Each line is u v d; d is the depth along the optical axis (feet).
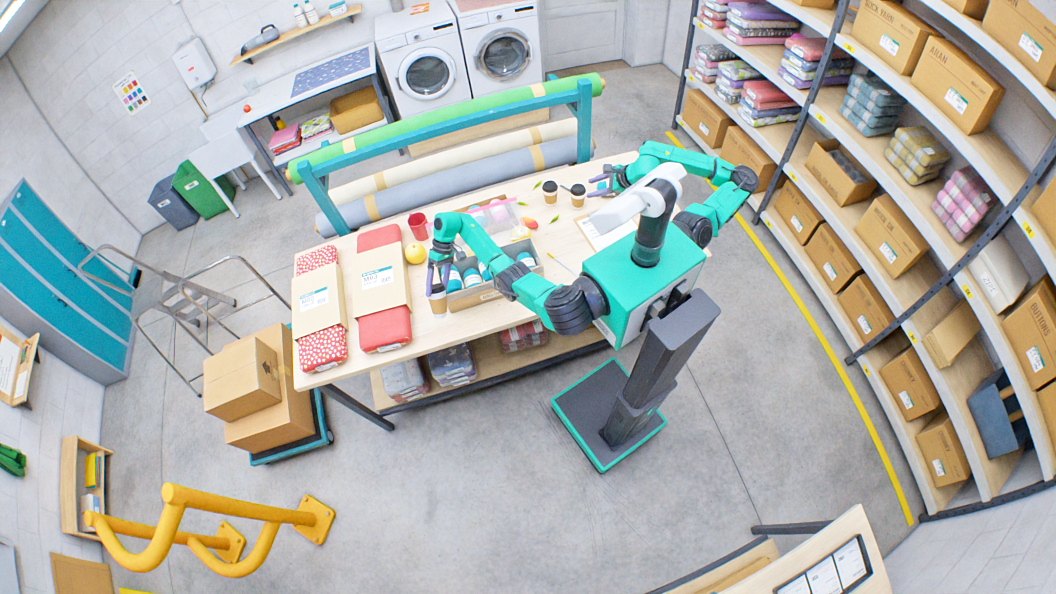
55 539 3.569
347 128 10.117
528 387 7.269
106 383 7.596
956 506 4.042
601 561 5.521
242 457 6.705
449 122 4.997
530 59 9.627
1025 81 1.799
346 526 6.006
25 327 4.705
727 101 8.251
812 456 5.948
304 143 10.286
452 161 6.621
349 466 6.622
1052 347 2.213
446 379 6.320
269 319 8.506
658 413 6.025
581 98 5.223
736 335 7.430
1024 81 1.815
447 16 8.334
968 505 3.530
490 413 7.054
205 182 9.757
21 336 4.675
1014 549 1.675
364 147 4.904
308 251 5.585
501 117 5.125
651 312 2.906
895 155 4.831
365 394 7.389
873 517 5.046
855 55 4.465
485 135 11.308
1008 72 2.634
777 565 2.941
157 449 6.720
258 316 8.579
